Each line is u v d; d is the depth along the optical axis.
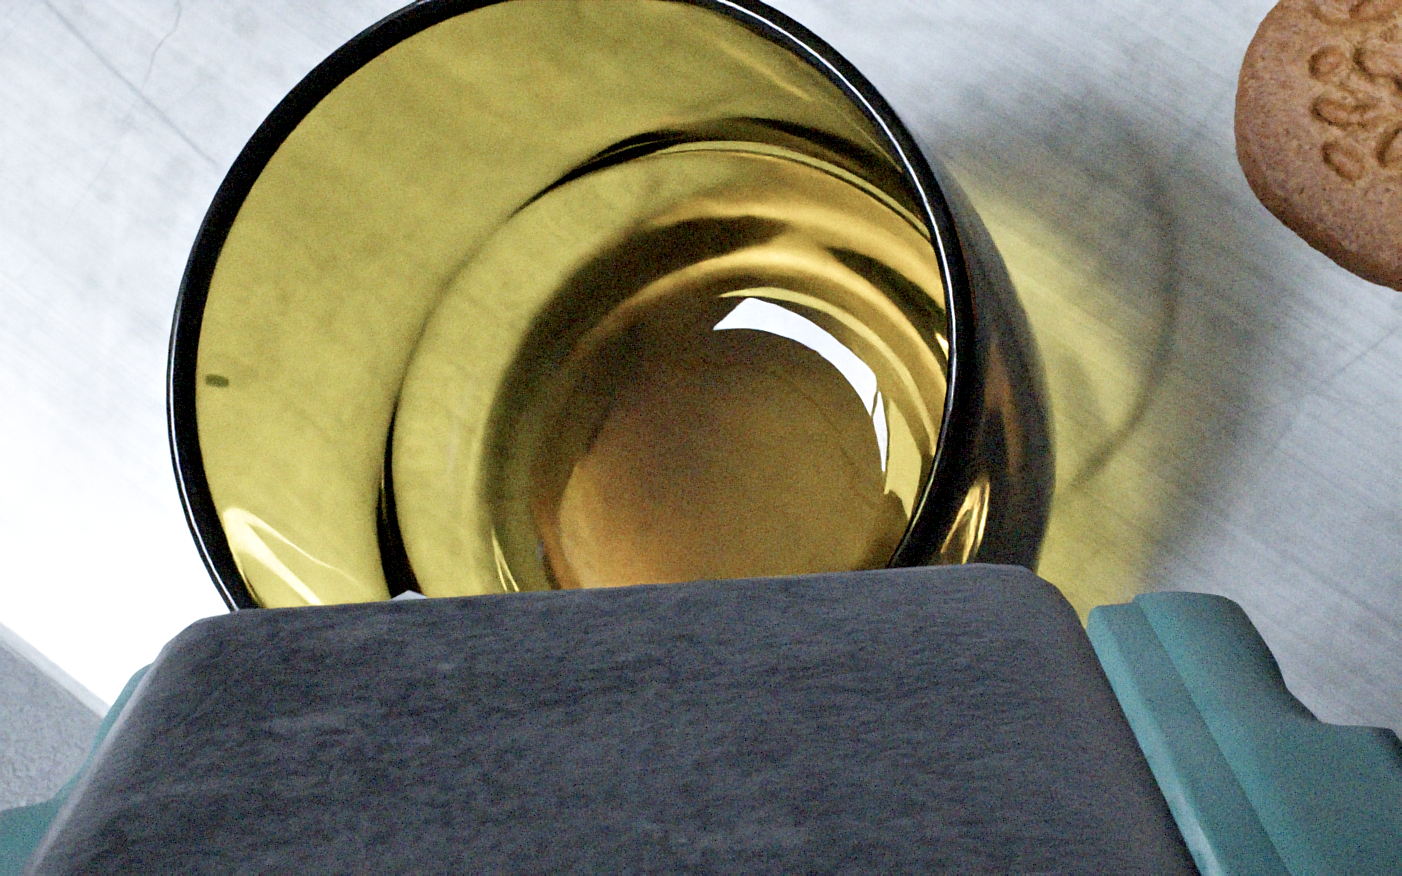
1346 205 0.329
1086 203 0.342
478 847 0.075
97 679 0.362
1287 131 0.332
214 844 0.076
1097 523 0.336
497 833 0.075
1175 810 0.173
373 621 0.096
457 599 0.099
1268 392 0.333
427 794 0.079
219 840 0.076
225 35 0.372
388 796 0.079
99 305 0.370
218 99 0.371
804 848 0.073
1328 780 0.168
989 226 0.344
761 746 0.081
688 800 0.077
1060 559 0.336
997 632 0.090
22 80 0.378
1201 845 0.164
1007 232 0.344
